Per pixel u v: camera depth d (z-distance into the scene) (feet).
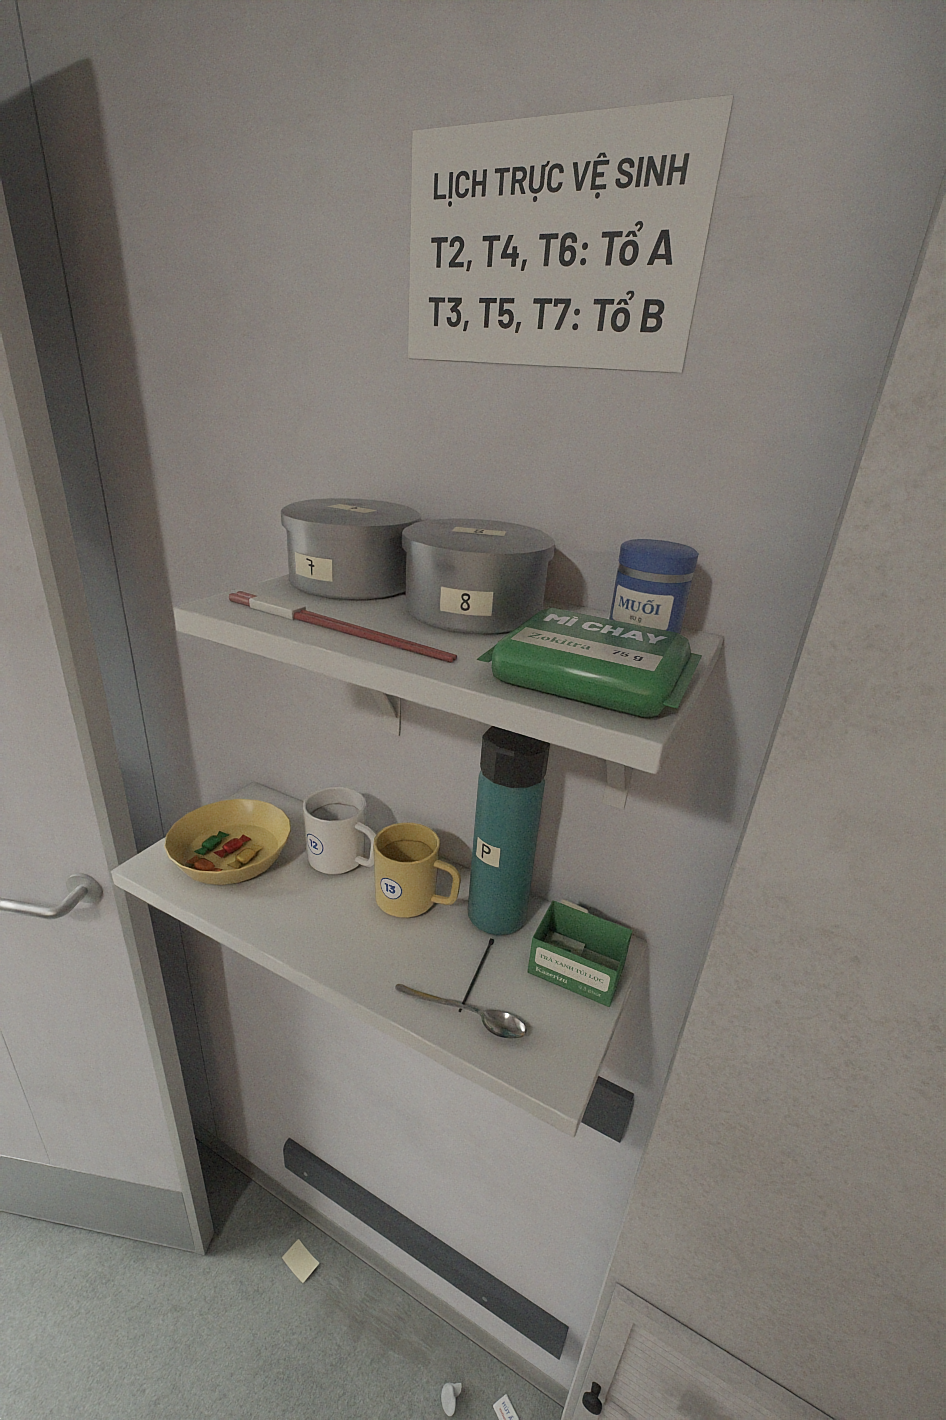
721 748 2.038
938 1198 1.789
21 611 2.526
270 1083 4.360
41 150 2.433
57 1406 3.898
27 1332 4.185
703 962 2.044
